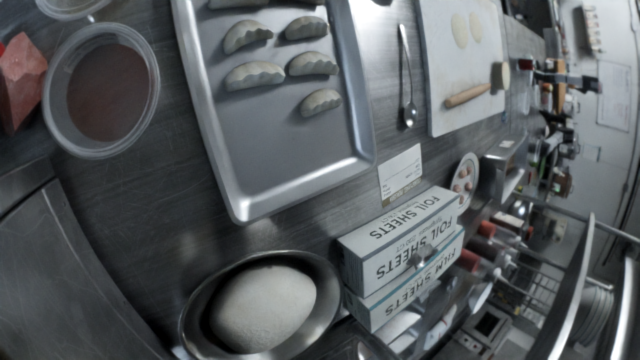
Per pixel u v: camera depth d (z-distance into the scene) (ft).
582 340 0.908
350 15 0.990
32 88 0.420
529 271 9.832
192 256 1.004
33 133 0.538
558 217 8.566
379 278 1.304
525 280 9.459
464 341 6.299
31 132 0.531
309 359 1.636
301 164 1.153
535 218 9.161
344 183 1.313
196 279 1.037
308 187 1.147
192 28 0.766
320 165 1.206
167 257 0.946
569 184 6.990
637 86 2.819
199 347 0.913
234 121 0.955
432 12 1.291
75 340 0.364
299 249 1.281
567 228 8.224
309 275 1.232
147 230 0.879
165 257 0.941
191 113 0.867
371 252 1.215
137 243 0.866
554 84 4.323
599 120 5.489
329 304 1.223
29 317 0.235
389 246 1.261
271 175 1.094
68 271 0.493
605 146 5.462
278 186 1.122
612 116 4.712
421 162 1.612
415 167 1.581
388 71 1.274
